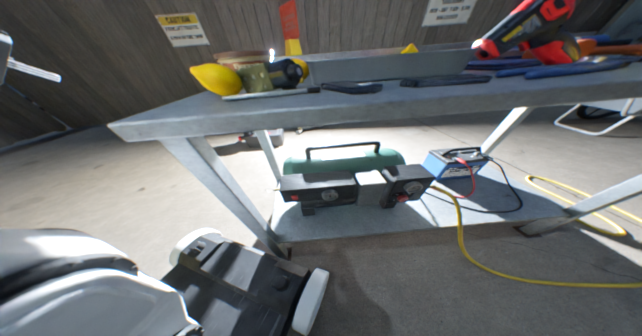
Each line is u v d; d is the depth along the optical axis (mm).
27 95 2426
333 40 2205
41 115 2564
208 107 223
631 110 1255
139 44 2088
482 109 204
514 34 261
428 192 748
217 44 2146
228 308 475
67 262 173
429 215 643
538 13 244
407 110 197
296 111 187
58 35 1970
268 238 531
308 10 1967
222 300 492
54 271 167
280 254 679
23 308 142
